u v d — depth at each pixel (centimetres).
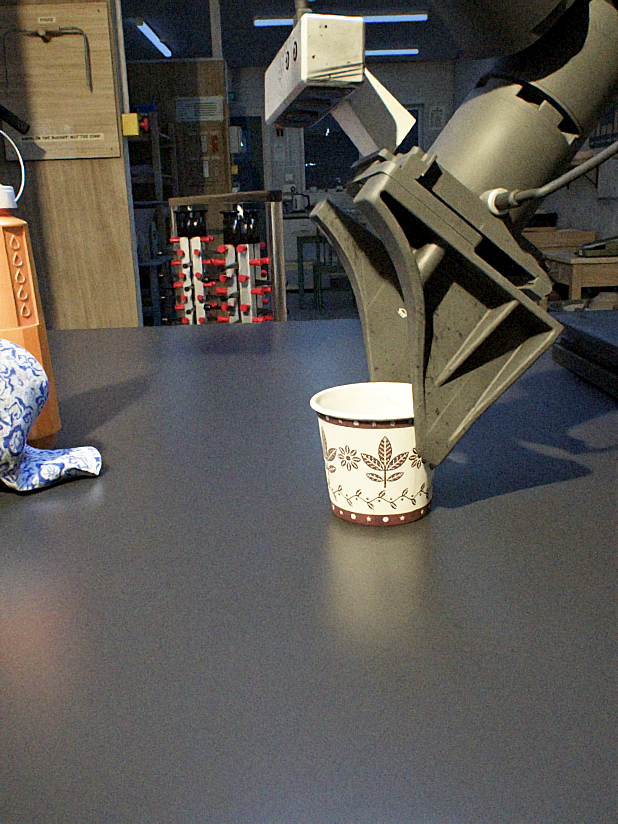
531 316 33.6
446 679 25.2
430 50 872.8
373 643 27.4
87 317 275.8
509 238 34.1
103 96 255.9
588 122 35.6
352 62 30.7
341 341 86.1
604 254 378.8
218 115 620.7
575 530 36.0
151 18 679.8
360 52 30.7
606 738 22.2
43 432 48.5
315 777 21.1
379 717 23.4
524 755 21.6
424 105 952.1
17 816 20.0
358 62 30.7
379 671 25.7
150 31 707.3
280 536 36.4
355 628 28.4
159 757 22.0
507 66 35.2
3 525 38.8
